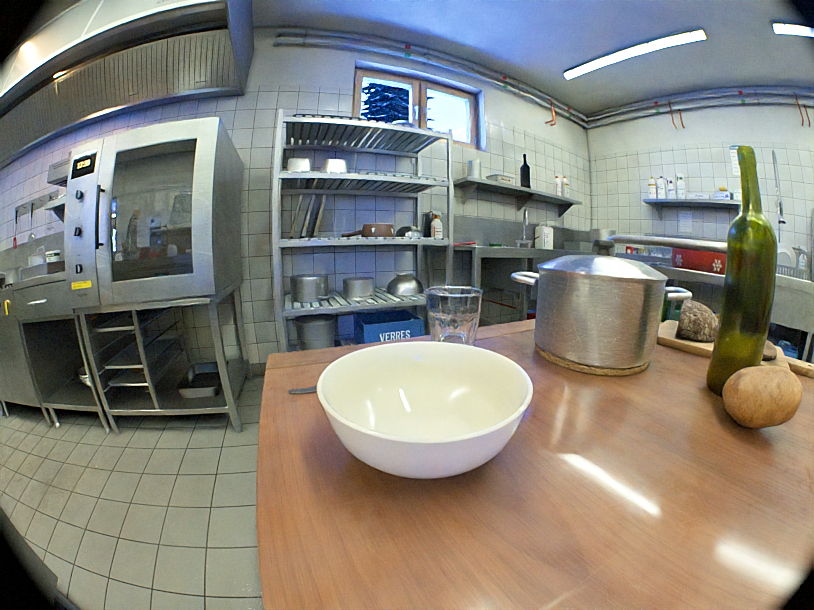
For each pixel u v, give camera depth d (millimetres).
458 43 1833
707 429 163
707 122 1476
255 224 1701
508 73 2244
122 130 1079
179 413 1053
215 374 1479
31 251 774
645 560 77
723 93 1138
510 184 2207
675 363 314
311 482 162
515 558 105
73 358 993
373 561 107
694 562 58
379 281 2141
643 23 983
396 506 148
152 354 1159
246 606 380
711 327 330
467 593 87
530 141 2527
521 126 2458
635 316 284
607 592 68
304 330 1611
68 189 575
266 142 1617
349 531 126
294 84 1596
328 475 171
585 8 1086
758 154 1065
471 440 130
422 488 164
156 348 1249
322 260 1939
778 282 861
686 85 1449
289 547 108
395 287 1858
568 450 189
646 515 108
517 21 1436
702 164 1682
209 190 946
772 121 775
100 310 802
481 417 219
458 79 2100
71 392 804
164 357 1367
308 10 1289
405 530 129
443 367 263
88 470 553
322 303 1575
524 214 2482
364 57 1746
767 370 125
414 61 1911
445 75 2045
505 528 127
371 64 1811
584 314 314
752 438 121
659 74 1504
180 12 508
